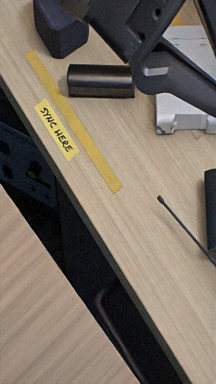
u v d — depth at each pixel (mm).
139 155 944
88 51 1004
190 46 974
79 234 1054
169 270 886
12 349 865
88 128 960
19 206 1861
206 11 420
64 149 949
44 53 1005
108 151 947
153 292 876
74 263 1134
